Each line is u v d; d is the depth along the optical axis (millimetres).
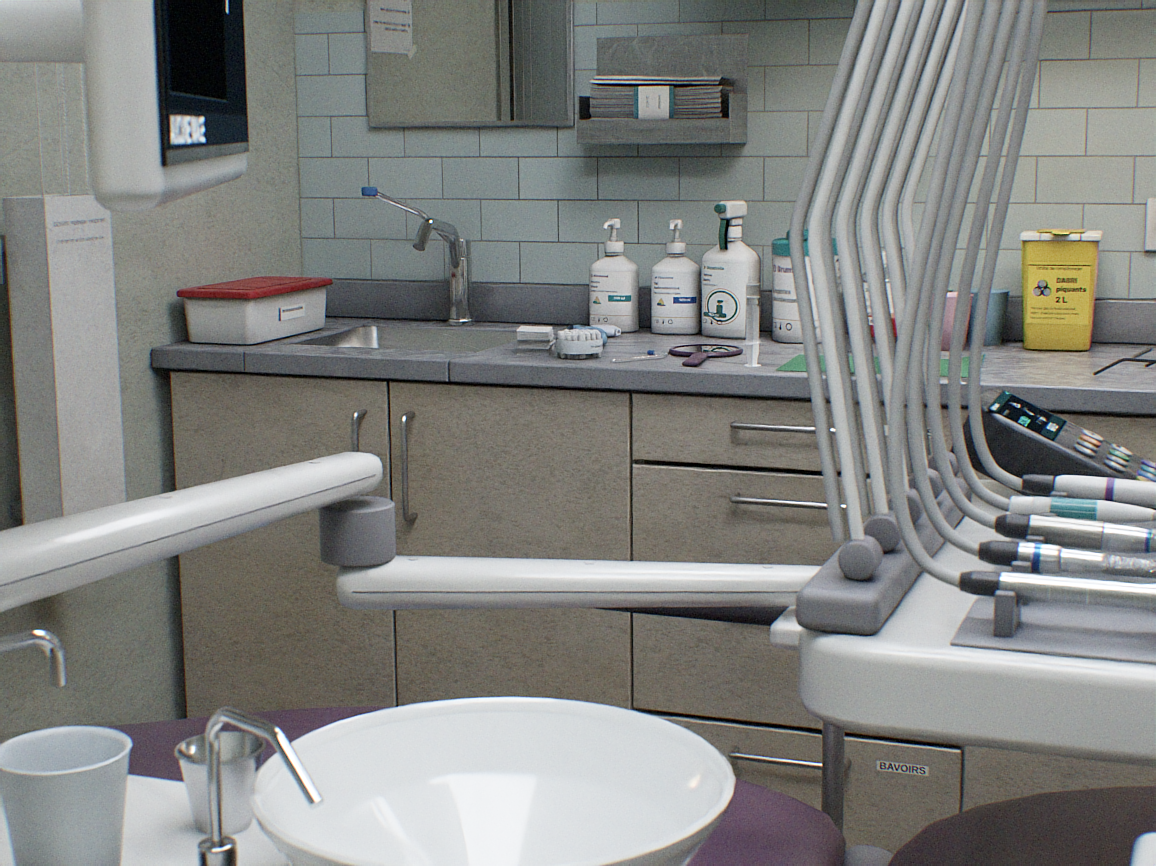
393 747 1049
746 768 2639
